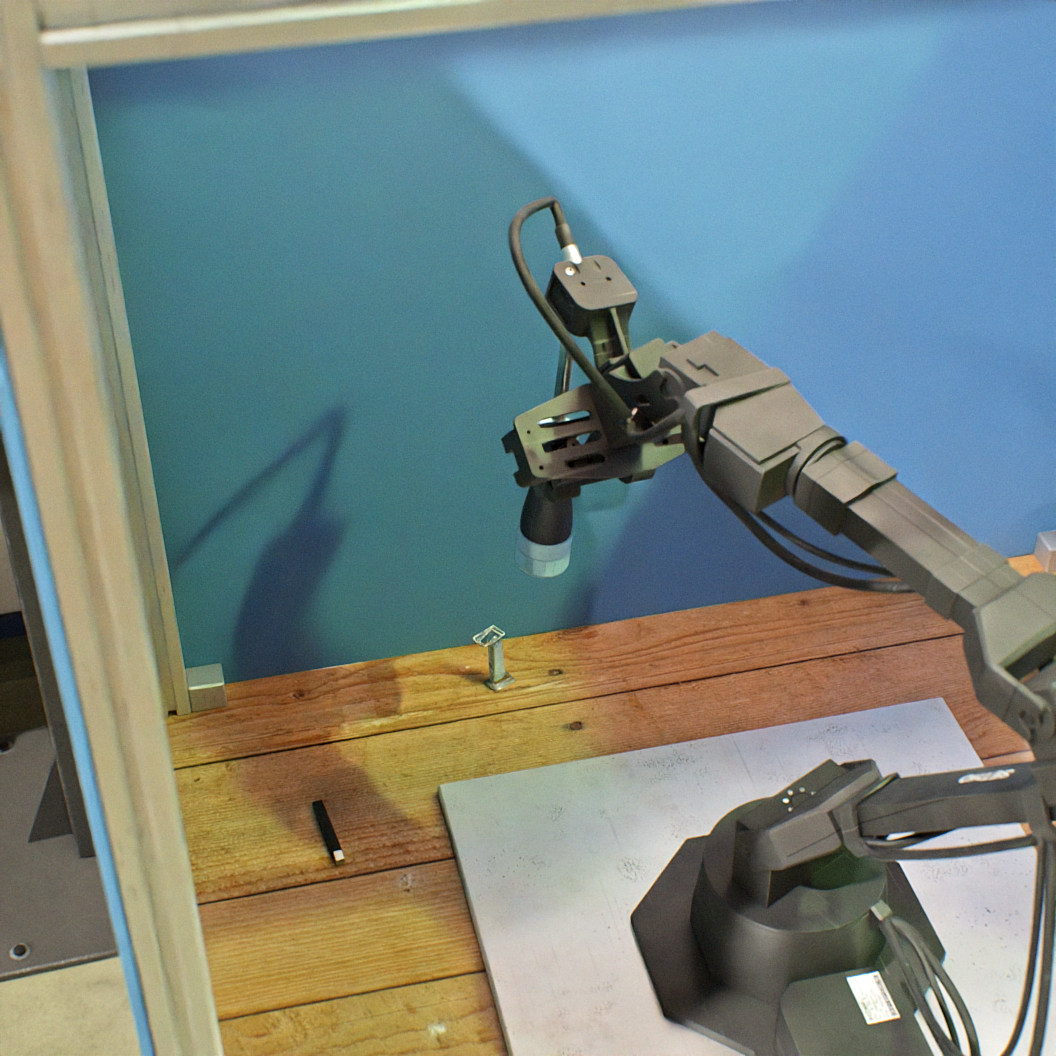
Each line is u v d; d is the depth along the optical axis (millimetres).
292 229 1296
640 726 1488
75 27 574
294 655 1530
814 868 1232
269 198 1277
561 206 1335
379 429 1415
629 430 1104
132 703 736
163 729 761
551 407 1184
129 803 770
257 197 1275
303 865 1372
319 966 1297
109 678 735
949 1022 1180
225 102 1228
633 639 1573
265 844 1389
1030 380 1539
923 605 1607
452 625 1551
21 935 2219
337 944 1313
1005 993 1258
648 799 1405
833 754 1442
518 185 1317
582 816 1391
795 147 1351
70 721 734
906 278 1446
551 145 1304
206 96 1222
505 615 1558
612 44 1268
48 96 581
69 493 678
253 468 1409
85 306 628
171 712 1505
